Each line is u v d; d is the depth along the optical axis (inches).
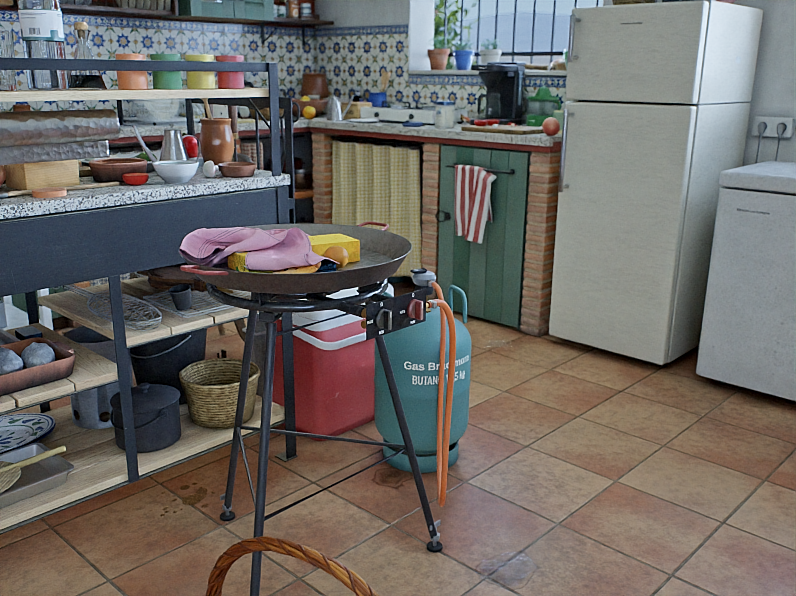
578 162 127.79
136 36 166.10
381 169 164.17
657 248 121.28
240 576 74.40
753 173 109.48
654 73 116.00
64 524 82.63
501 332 145.12
